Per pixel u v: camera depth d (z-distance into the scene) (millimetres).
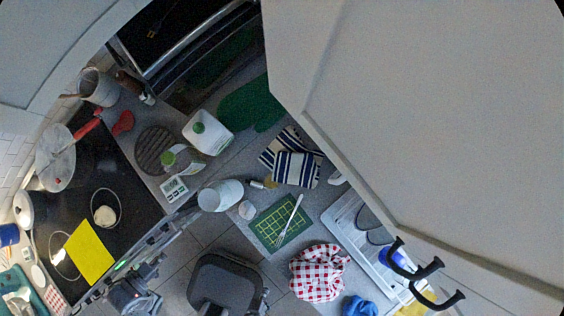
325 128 379
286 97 400
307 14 162
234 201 776
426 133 162
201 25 636
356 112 243
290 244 952
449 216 210
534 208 97
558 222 80
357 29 145
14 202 828
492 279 175
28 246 929
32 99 402
